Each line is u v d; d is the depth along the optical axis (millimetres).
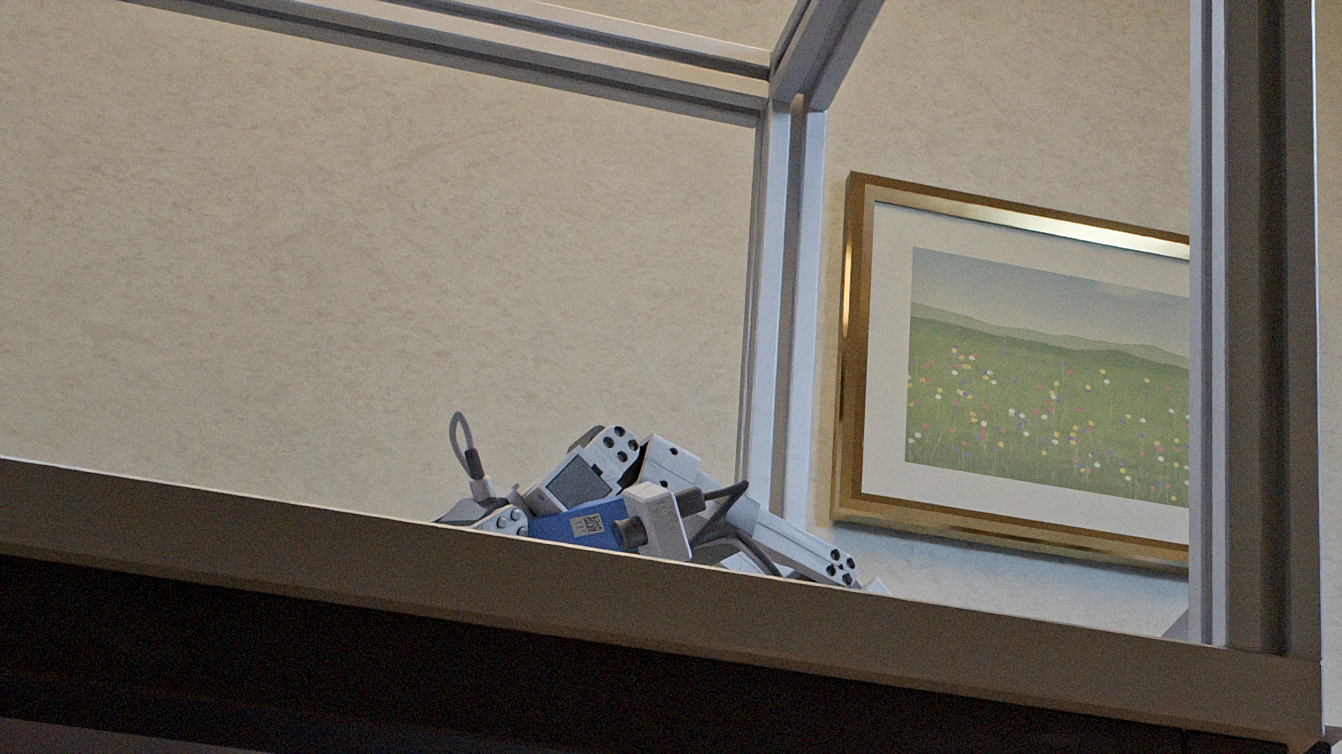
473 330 2792
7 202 2690
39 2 2763
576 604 1139
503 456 2760
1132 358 2988
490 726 1123
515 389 2786
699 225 2904
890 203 2955
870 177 2949
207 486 2662
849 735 1170
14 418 2627
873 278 2925
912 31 3055
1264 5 1352
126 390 2667
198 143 2767
